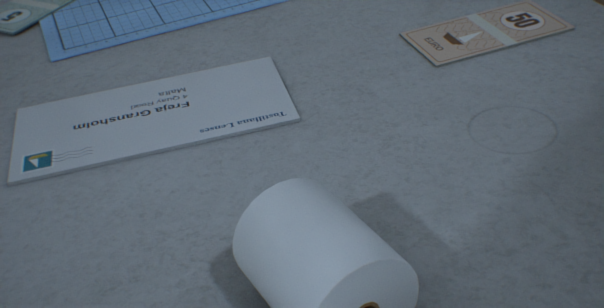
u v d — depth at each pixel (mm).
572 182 480
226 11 751
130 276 450
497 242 442
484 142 526
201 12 756
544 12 678
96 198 519
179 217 492
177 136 568
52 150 570
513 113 553
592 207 459
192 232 478
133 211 502
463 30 666
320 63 647
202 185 519
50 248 479
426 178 499
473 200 476
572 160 499
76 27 757
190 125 579
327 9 737
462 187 488
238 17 743
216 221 485
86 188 530
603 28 646
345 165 521
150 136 572
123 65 682
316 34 694
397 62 634
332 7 740
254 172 525
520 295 406
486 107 563
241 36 707
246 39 700
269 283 372
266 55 670
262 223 385
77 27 757
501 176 493
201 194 510
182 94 620
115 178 536
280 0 760
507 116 550
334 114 577
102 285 446
